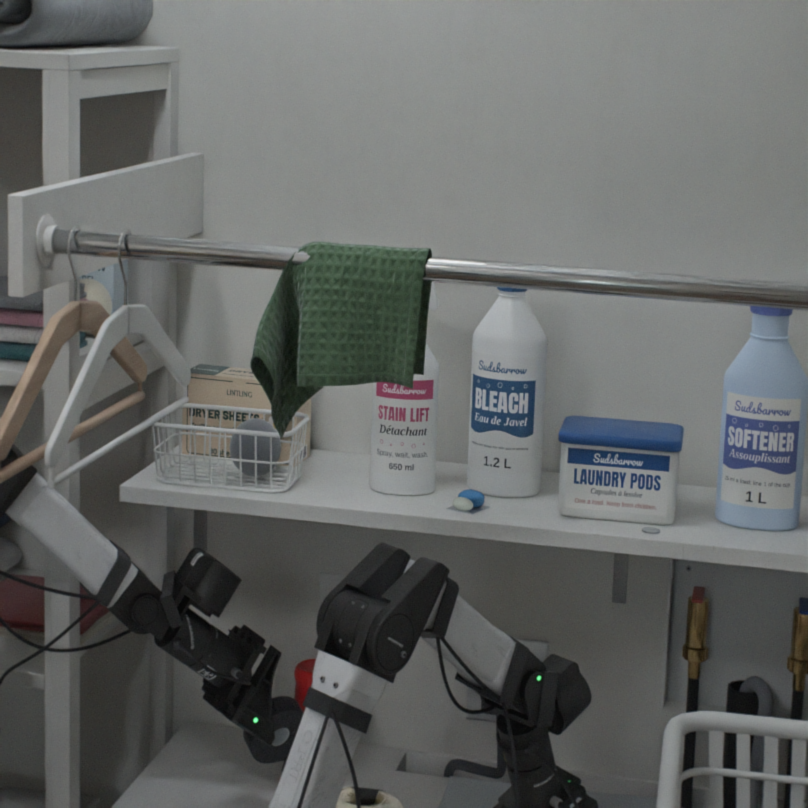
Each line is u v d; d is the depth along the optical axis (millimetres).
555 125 2450
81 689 2743
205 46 2532
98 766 2760
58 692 2304
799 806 2160
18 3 2208
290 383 2010
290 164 2536
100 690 2737
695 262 2443
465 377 2536
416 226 2514
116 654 2721
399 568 1938
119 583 2205
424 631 1921
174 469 2436
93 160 2595
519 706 2042
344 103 2505
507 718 1998
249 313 2586
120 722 2739
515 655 2018
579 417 2378
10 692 2769
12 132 2613
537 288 1918
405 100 2487
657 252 2451
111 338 1978
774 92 2384
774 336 2257
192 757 2587
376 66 2487
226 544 2654
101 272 2515
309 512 2320
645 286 1889
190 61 2540
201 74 2540
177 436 2641
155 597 2236
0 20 2230
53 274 2062
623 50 2415
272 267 1973
